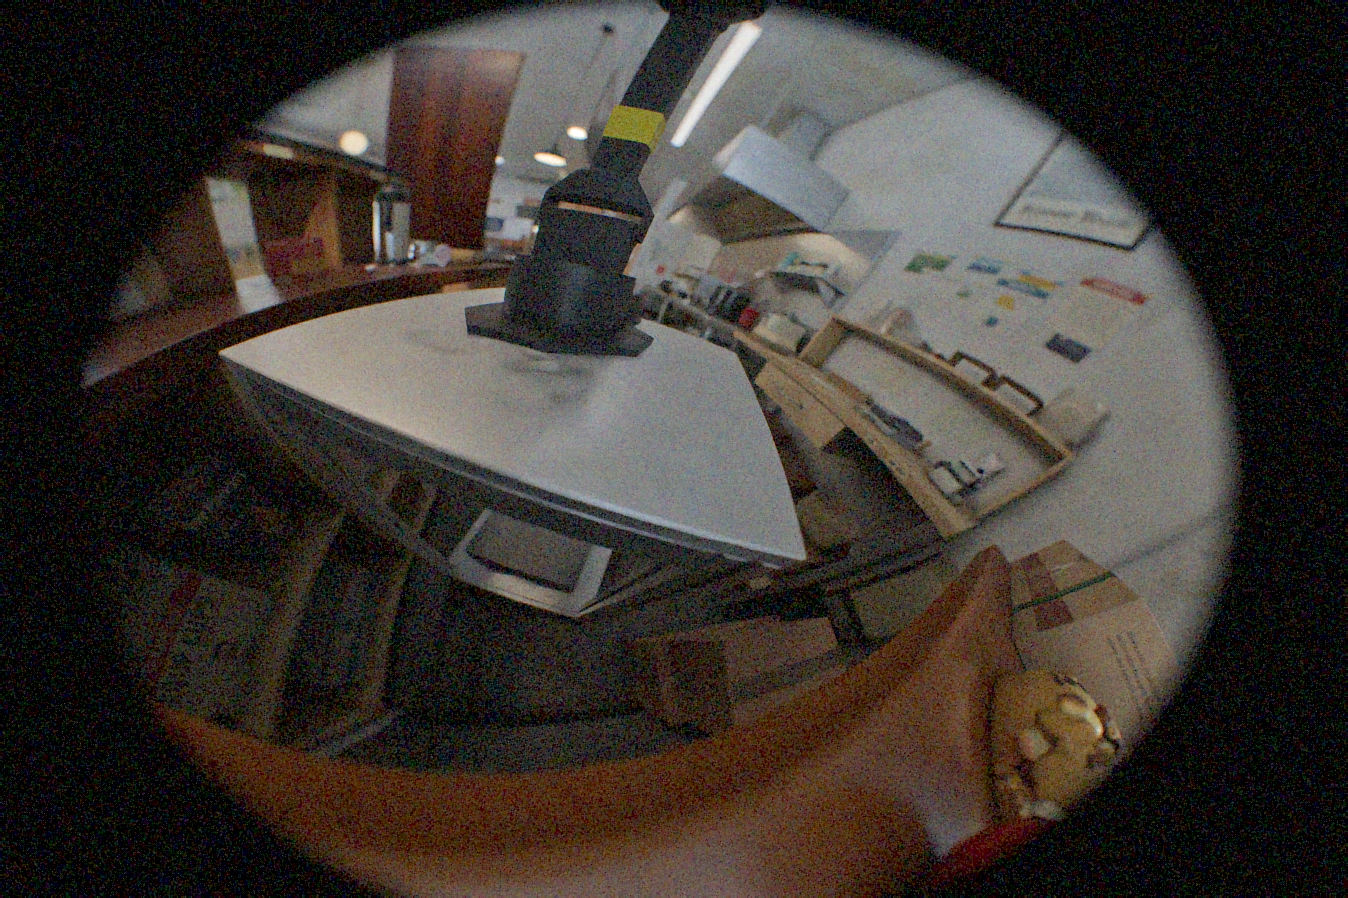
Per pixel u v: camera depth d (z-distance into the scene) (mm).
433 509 823
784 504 136
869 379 964
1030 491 376
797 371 720
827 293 1041
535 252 165
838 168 718
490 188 443
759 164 678
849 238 887
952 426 630
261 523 179
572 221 142
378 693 290
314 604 286
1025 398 383
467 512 877
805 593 1124
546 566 638
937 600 109
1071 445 244
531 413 120
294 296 121
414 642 488
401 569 555
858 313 972
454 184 378
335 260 243
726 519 112
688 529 102
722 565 127
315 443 162
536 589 661
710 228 2202
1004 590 109
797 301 1363
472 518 869
